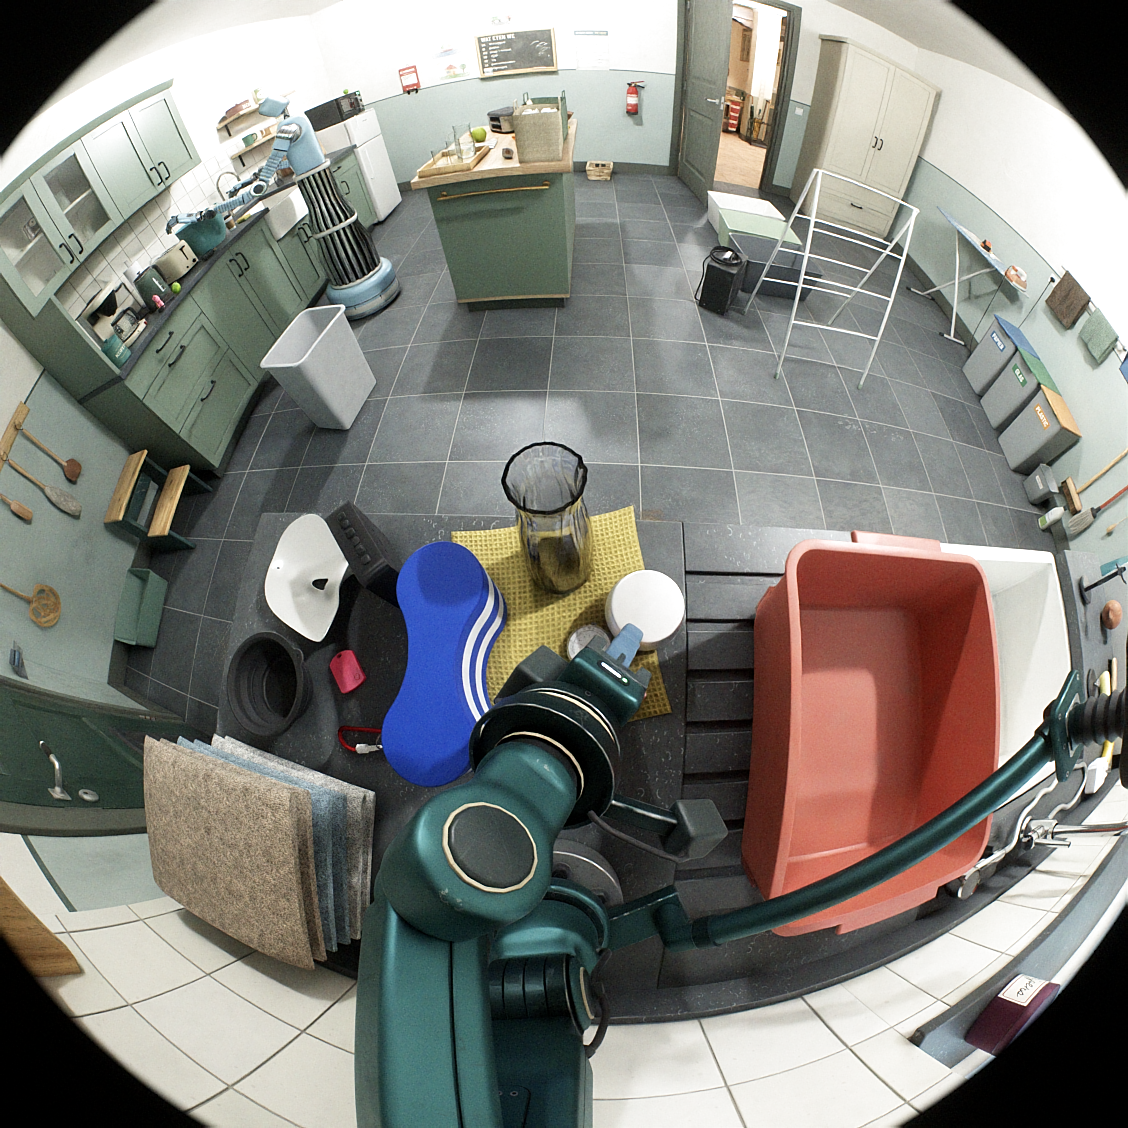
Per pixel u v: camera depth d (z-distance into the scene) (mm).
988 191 957
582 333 1949
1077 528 1051
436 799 106
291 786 303
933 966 141
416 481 1664
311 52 1270
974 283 1627
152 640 1425
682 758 409
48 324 545
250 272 1594
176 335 1232
